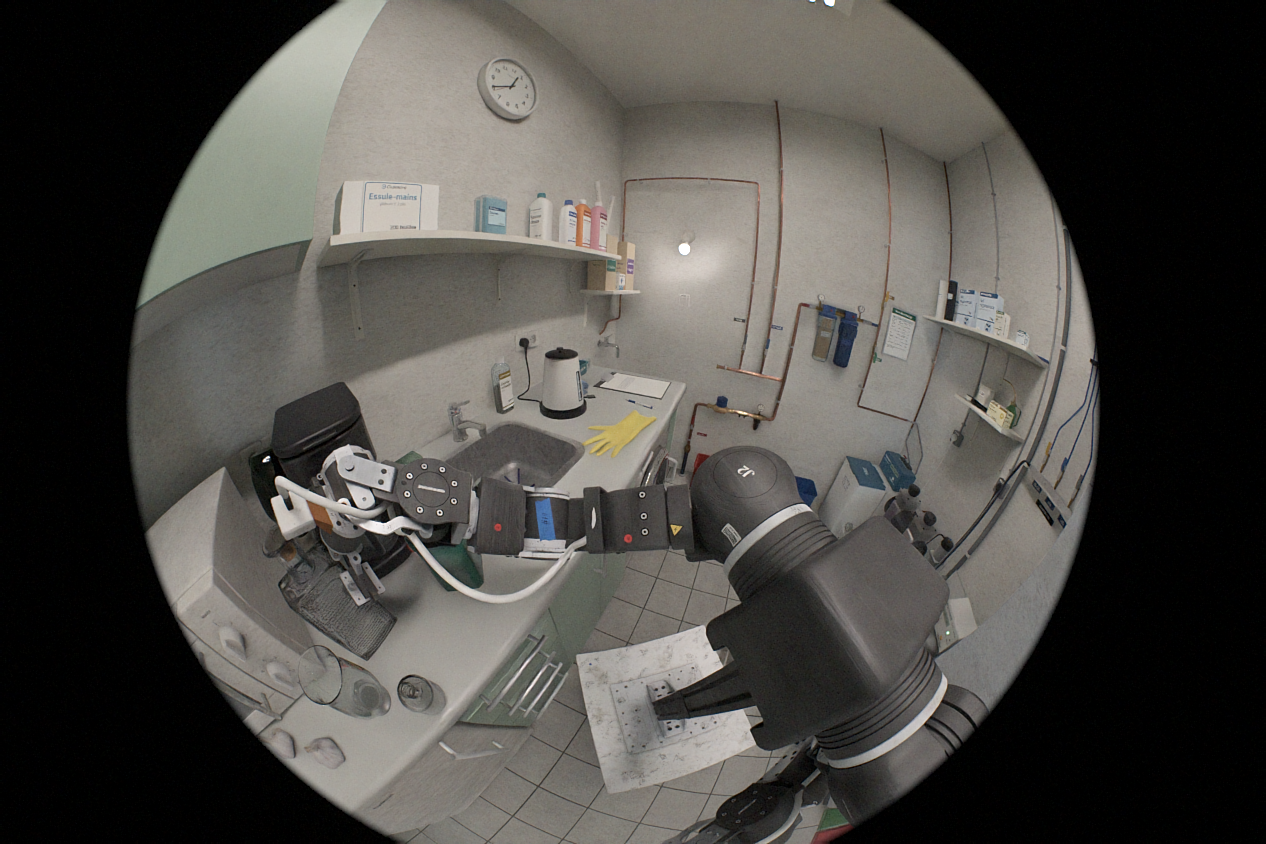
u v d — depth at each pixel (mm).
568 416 953
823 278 1197
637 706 419
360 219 294
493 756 266
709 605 1090
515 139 677
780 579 125
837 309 1220
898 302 989
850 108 500
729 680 179
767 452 235
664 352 1832
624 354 1966
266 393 268
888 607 69
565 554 259
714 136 1088
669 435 1477
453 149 504
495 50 348
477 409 944
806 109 714
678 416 1968
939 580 64
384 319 542
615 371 1456
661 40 486
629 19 354
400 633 254
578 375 951
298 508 115
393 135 322
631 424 937
